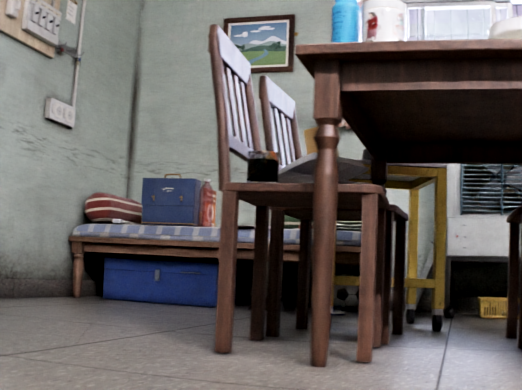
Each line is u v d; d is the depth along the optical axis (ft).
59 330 6.794
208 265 12.851
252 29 15.386
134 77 16.059
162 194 13.052
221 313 5.788
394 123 7.592
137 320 8.725
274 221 7.480
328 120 5.360
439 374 4.885
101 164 14.626
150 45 16.093
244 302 14.605
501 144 8.341
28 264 12.067
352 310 13.589
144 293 13.141
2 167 11.336
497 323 10.542
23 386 3.632
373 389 4.192
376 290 6.704
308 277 8.581
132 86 15.970
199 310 11.547
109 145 14.954
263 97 7.743
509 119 7.072
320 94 5.392
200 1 15.878
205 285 12.817
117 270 13.365
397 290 8.154
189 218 12.886
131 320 8.665
